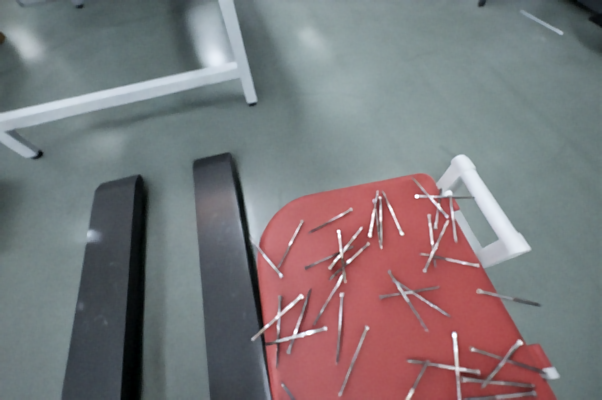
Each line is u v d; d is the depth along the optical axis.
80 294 0.788
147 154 1.183
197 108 1.331
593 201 0.975
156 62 1.559
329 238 0.338
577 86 1.304
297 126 1.237
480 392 0.251
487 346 0.270
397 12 1.752
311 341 0.278
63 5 2.007
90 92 1.434
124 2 1.992
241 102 1.342
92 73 1.526
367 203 0.362
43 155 1.205
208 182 0.984
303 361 0.269
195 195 0.956
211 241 0.860
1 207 1.065
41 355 0.784
